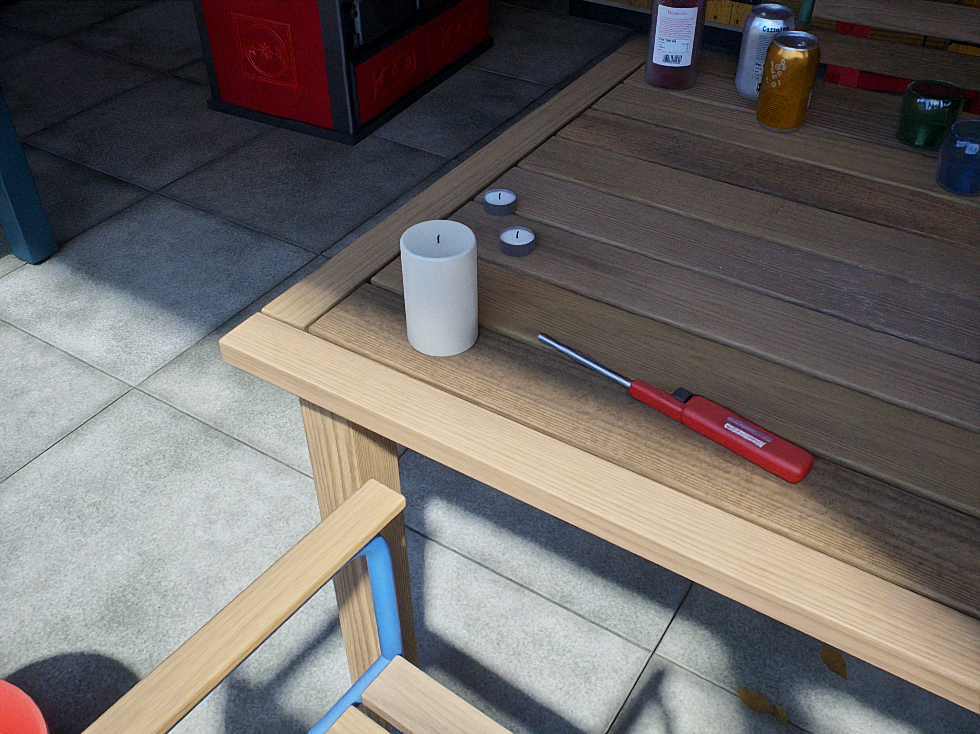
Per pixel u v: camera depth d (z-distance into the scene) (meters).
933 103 3.034
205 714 1.408
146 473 1.791
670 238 1.030
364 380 0.849
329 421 0.953
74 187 2.645
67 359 2.057
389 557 0.894
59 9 3.757
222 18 2.802
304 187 2.637
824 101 1.298
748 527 0.715
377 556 0.876
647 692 1.432
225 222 2.494
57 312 2.190
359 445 0.965
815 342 0.888
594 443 0.786
